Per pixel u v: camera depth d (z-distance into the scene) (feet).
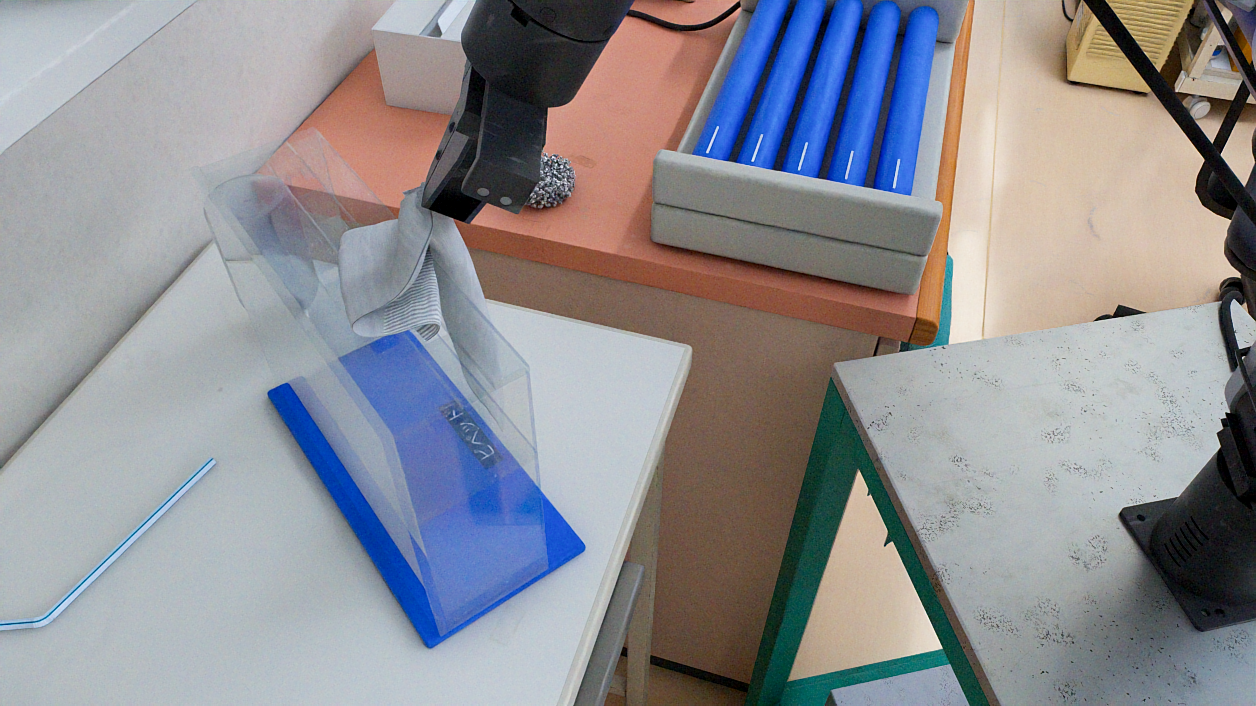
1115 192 7.229
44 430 2.275
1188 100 7.855
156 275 2.612
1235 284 6.302
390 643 1.917
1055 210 7.071
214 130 2.709
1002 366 2.372
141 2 1.378
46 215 2.205
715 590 3.912
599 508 2.143
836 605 4.852
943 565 1.986
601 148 3.030
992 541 2.027
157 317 2.538
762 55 2.902
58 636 1.919
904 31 3.184
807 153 2.530
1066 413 2.271
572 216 2.796
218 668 1.877
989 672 1.828
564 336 2.508
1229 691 1.808
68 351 2.365
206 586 1.999
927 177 2.676
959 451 2.190
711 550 3.698
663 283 2.711
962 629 1.899
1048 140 7.688
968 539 2.030
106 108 2.307
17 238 2.142
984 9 9.173
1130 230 6.923
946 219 2.811
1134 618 1.909
